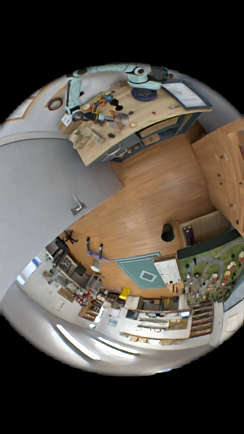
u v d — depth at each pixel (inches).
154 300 128.72
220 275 30.33
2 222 7.45
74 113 7.38
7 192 8.85
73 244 115.21
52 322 39.12
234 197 18.05
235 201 18.03
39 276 85.19
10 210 9.60
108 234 84.20
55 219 19.39
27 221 13.09
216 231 45.81
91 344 33.54
